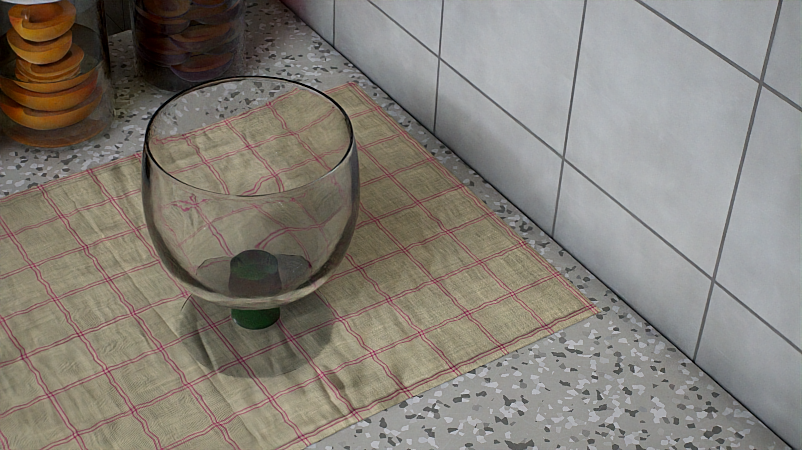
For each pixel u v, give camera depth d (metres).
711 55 0.834
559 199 1.017
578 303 0.983
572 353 0.946
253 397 0.902
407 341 0.947
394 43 1.140
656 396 0.918
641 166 0.925
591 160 0.969
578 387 0.922
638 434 0.892
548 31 0.961
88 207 1.041
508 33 1.001
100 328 0.944
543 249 1.028
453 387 0.917
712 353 0.928
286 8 1.271
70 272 0.985
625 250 0.971
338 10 1.200
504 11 0.996
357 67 1.206
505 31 1.003
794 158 0.805
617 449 0.882
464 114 1.087
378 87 1.180
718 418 0.906
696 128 0.867
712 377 0.937
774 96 0.802
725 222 0.874
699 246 0.902
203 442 0.871
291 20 1.256
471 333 0.955
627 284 0.982
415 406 0.903
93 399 0.895
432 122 1.131
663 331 0.965
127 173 1.075
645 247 0.951
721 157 0.857
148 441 0.870
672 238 0.923
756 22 0.794
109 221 1.030
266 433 0.879
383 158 1.103
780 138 0.809
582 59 0.939
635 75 0.899
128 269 0.990
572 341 0.955
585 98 0.951
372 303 0.974
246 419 0.887
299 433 0.880
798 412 0.876
